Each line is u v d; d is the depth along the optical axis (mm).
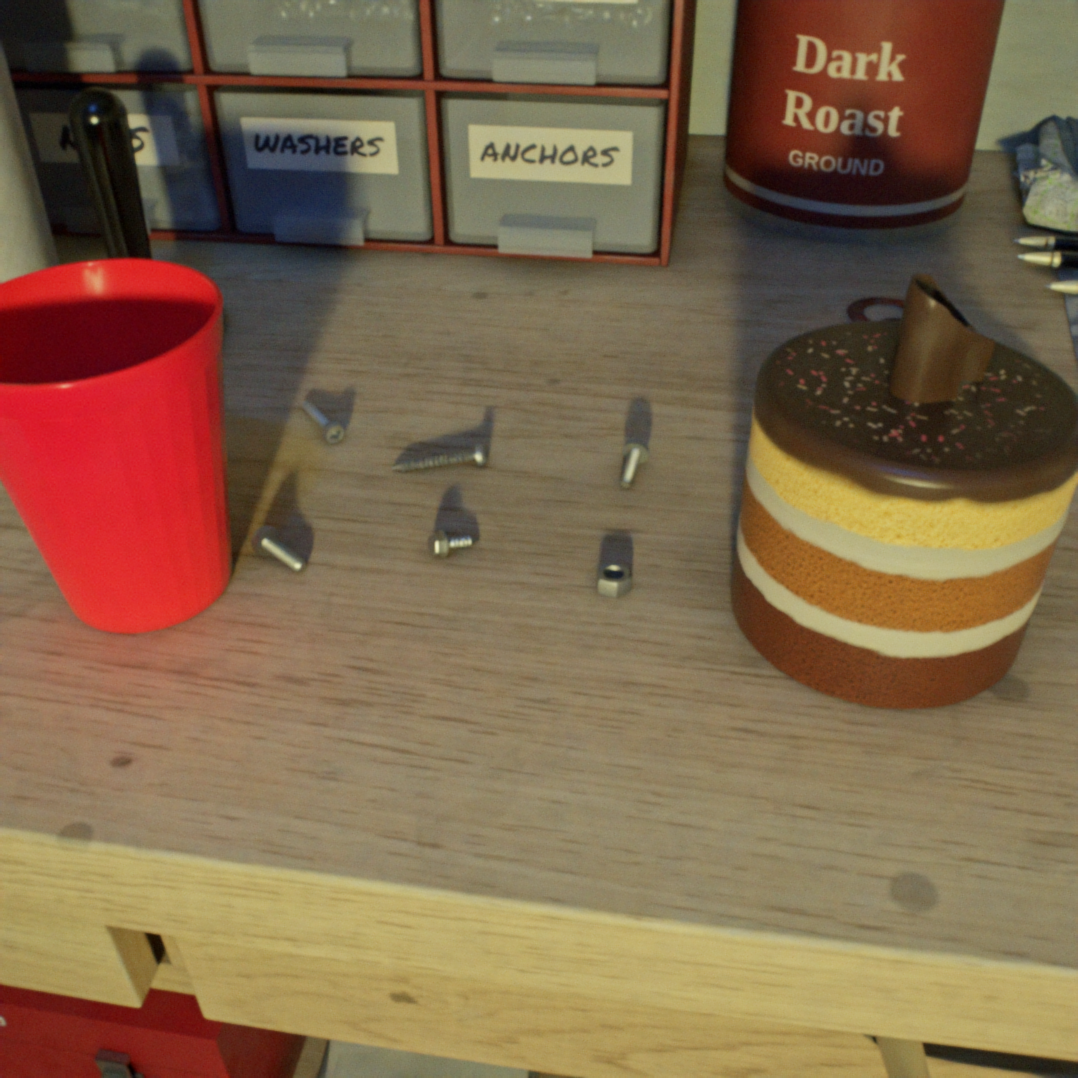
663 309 498
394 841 272
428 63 494
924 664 293
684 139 592
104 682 315
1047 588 344
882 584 280
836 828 274
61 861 277
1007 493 262
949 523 266
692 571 352
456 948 272
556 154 509
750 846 270
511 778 287
